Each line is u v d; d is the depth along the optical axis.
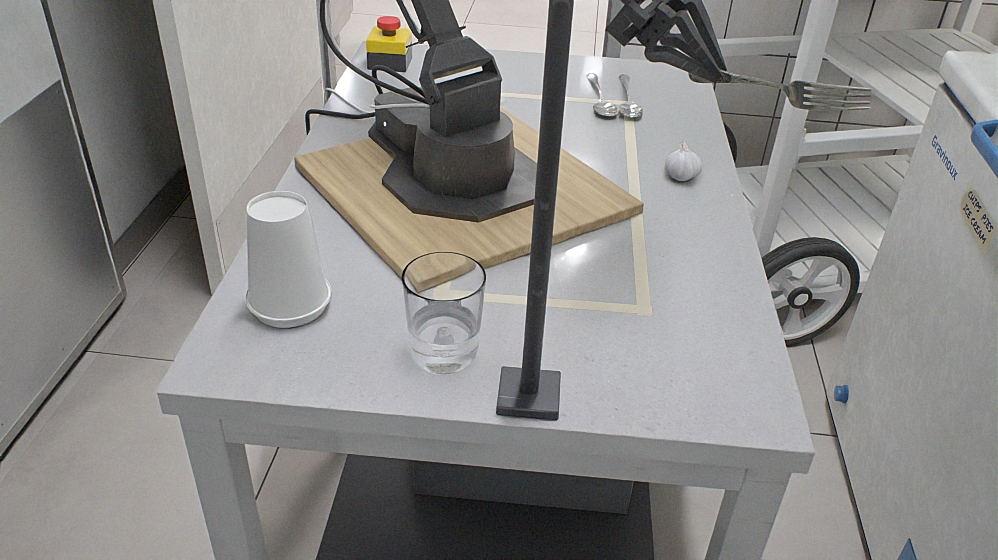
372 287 0.979
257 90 2.247
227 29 2.021
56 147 1.802
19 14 1.643
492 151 1.074
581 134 1.311
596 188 1.146
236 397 0.829
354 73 1.466
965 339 1.312
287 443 0.872
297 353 0.884
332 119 1.322
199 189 1.999
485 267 1.013
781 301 2.051
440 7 1.065
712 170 1.233
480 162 1.071
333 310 0.943
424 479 1.404
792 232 2.308
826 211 2.403
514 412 0.817
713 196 1.173
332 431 0.856
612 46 2.665
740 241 1.085
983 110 1.321
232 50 2.062
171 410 0.844
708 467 0.837
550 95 0.647
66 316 1.902
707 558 0.972
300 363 0.872
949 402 1.343
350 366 0.871
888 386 1.592
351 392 0.841
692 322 0.949
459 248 1.020
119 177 2.229
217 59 1.982
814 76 1.750
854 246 2.263
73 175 1.874
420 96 1.156
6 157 1.646
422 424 0.824
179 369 0.858
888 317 1.626
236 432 0.869
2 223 1.654
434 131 1.084
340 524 1.374
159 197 2.447
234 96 2.102
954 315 1.356
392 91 1.169
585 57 1.562
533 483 1.386
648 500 1.435
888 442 1.565
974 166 1.340
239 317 0.927
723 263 1.044
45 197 1.782
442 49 1.051
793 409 0.844
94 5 2.038
